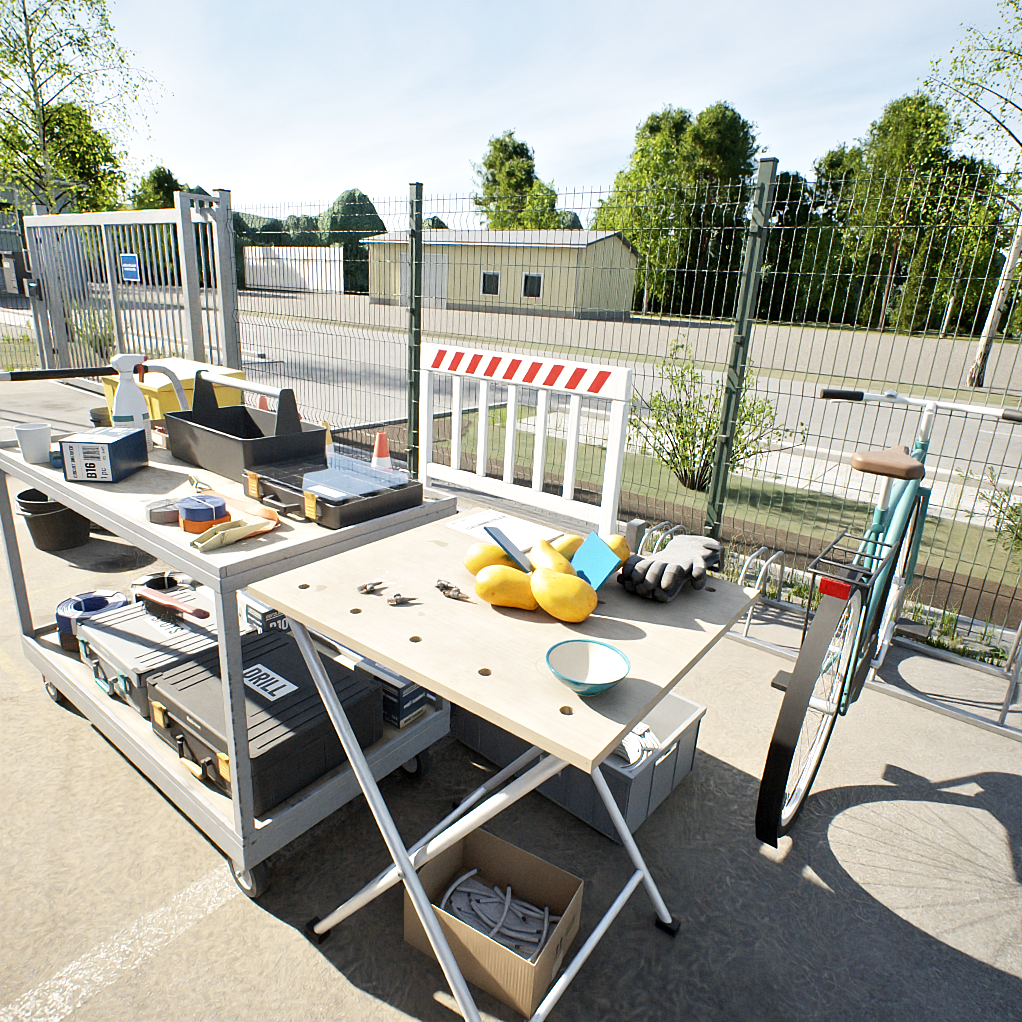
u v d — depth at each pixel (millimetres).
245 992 1261
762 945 1410
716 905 1497
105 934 1355
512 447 3289
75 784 1743
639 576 1110
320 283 4713
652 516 4171
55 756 1838
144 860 1530
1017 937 1461
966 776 1961
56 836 1581
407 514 1460
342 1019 1224
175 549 1216
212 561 1149
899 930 1461
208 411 1910
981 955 1415
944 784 1923
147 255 5760
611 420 2902
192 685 1564
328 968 1313
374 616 1029
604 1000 1282
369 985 1286
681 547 1241
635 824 1676
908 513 2165
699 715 1812
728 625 1077
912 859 1653
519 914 1408
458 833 1007
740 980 1334
